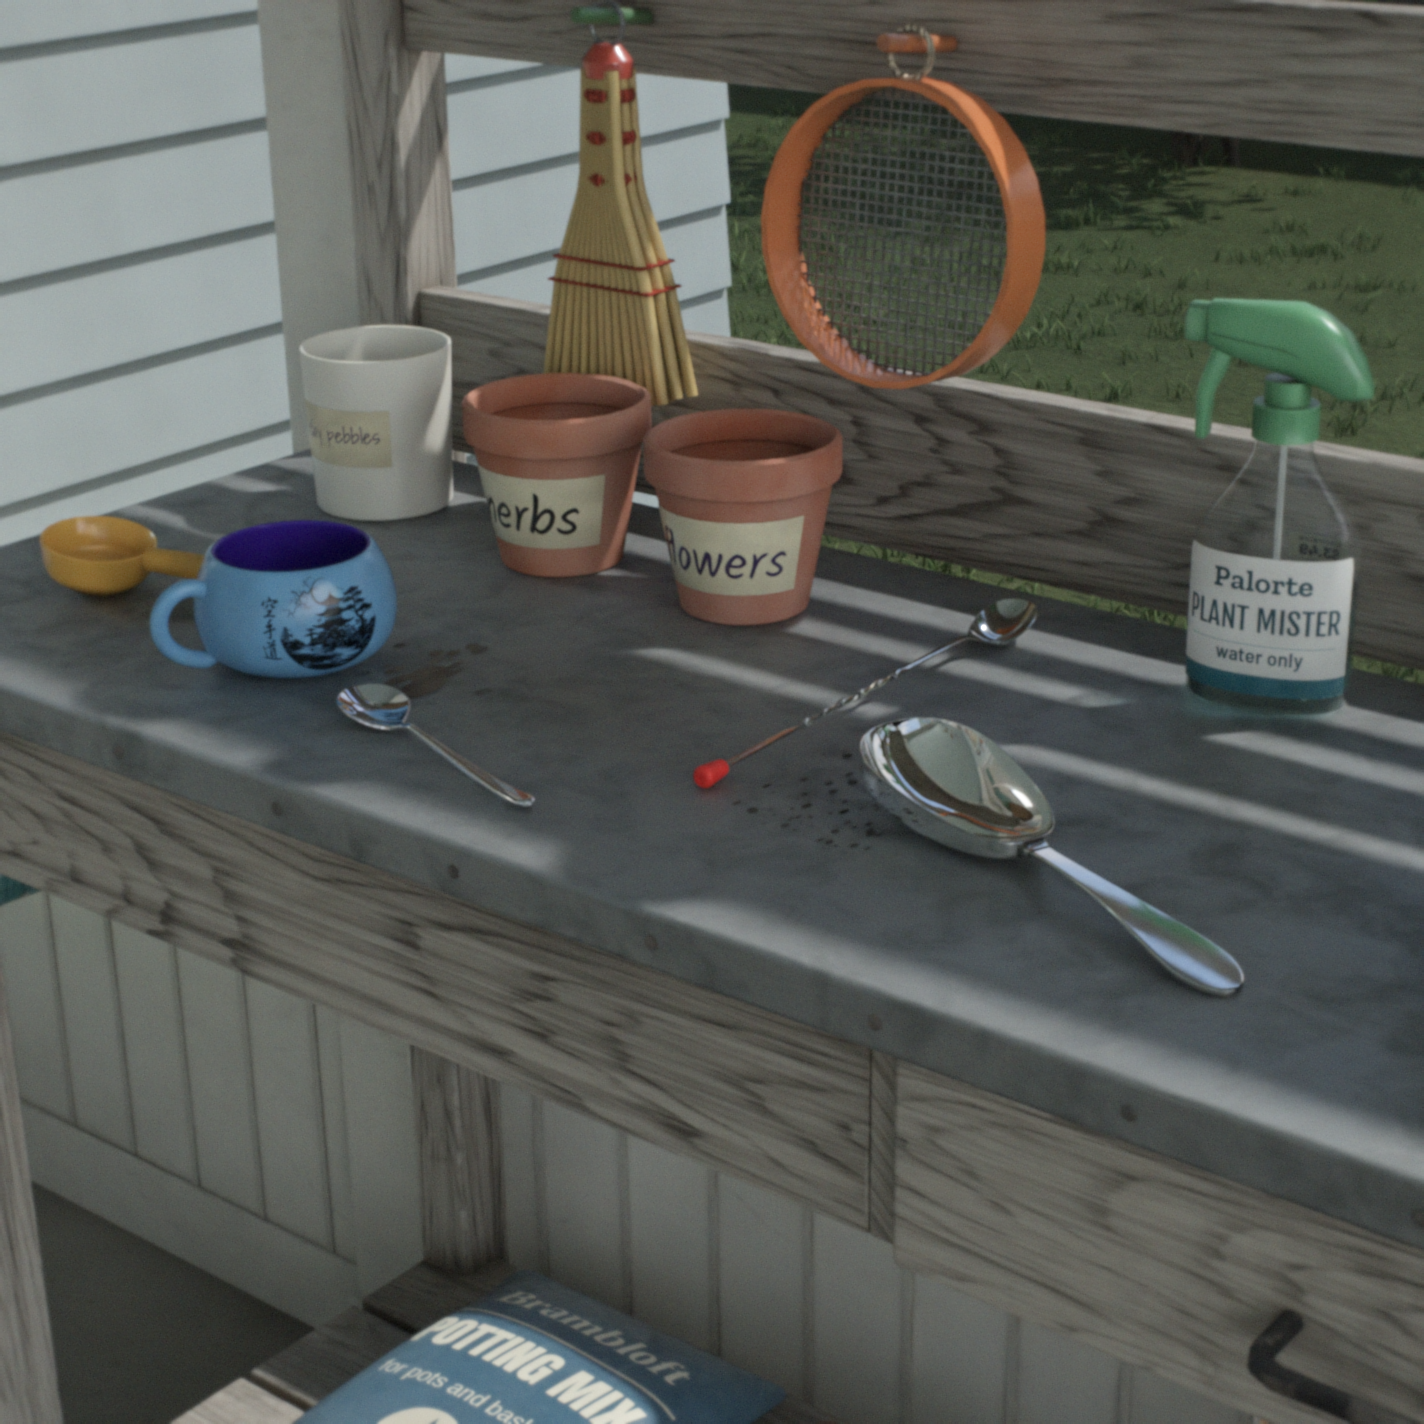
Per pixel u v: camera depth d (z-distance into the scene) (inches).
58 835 57.61
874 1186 45.01
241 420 116.67
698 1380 71.35
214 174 112.52
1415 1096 38.89
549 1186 83.24
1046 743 51.59
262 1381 76.94
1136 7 54.25
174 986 92.91
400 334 67.13
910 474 61.62
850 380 61.89
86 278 108.56
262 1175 93.24
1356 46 51.52
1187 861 46.50
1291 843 47.12
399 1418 68.49
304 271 76.48
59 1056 99.40
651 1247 81.01
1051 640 56.91
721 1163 47.29
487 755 51.49
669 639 57.36
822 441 58.72
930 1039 41.81
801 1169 46.02
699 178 138.29
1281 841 47.21
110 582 59.95
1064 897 45.25
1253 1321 39.83
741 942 43.93
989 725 52.50
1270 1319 39.62
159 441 113.24
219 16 111.02
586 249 63.07
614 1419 68.78
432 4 66.61
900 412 61.25
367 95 68.50
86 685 55.36
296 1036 89.37
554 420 59.15
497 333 68.73
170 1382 90.94
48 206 106.12
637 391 61.59
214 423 115.49
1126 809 48.61
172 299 112.20
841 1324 76.68
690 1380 71.20
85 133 106.55
